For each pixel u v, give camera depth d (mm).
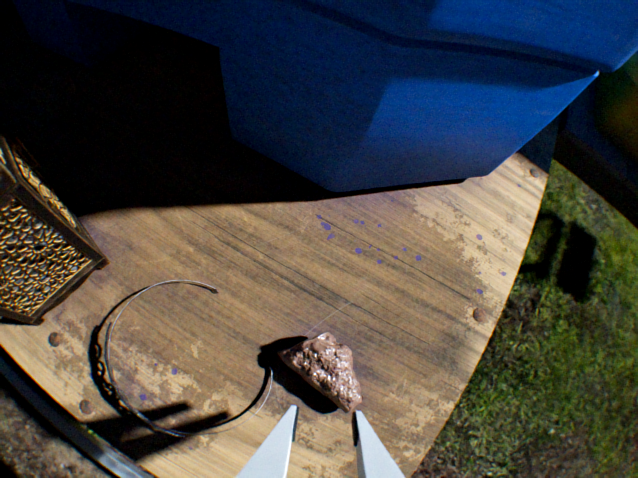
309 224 365
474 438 845
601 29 157
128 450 258
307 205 372
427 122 263
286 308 333
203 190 360
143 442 264
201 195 357
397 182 367
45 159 340
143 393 282
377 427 305
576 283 1065
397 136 276
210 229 347
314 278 347
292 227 361
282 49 218
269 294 335
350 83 219
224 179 368
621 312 1081
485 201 413
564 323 1012
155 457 261
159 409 279
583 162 539
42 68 386
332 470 284
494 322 360
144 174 355
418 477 793
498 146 327
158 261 327
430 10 145
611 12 139
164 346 301
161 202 348
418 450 302
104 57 387
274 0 182
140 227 335
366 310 344
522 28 160
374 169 327
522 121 284
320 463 285
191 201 353
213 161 373
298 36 202
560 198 1190
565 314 1017
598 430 891
